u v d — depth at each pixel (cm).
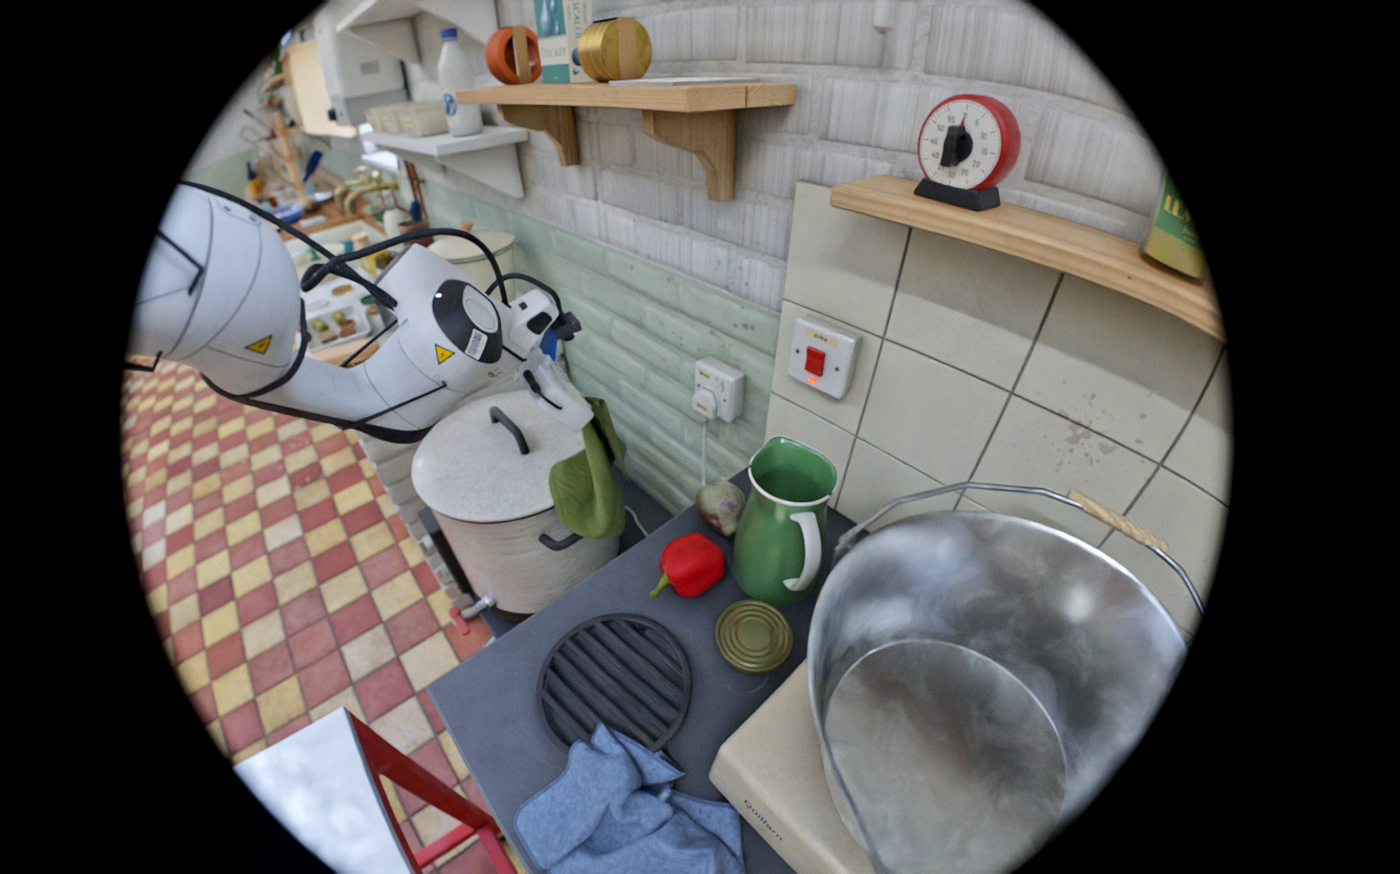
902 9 38.9
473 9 81.8
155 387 274.5
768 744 42.9
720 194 62.5
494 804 45.2
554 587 89.7
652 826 41.7
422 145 90.3
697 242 73.8
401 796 112.0
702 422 94.6
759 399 79.3
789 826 37.9
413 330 45.0
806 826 37.4
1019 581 42.3
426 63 118.7
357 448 221.4
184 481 203.6
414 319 45.2
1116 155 32.1
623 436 125.8
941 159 36.0
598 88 50.3
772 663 54.4
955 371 51.0
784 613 62.2
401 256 47.8
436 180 149.8
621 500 81.6
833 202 43.7
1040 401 45.2
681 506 117.8
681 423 101.1
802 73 49.7
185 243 21.6
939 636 48.0
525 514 75.0
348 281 148.5
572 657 58.0
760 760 41.9
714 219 69.1
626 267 91.0
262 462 214.3
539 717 50.8
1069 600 39.6
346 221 219.7
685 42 58.4
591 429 73.6
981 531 42.0
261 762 49.5
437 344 44.7
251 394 32.9
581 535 77.7
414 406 47.5
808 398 69.3
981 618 45.5
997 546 42.1
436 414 50.1
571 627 61.2
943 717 42.3
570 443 85.6
